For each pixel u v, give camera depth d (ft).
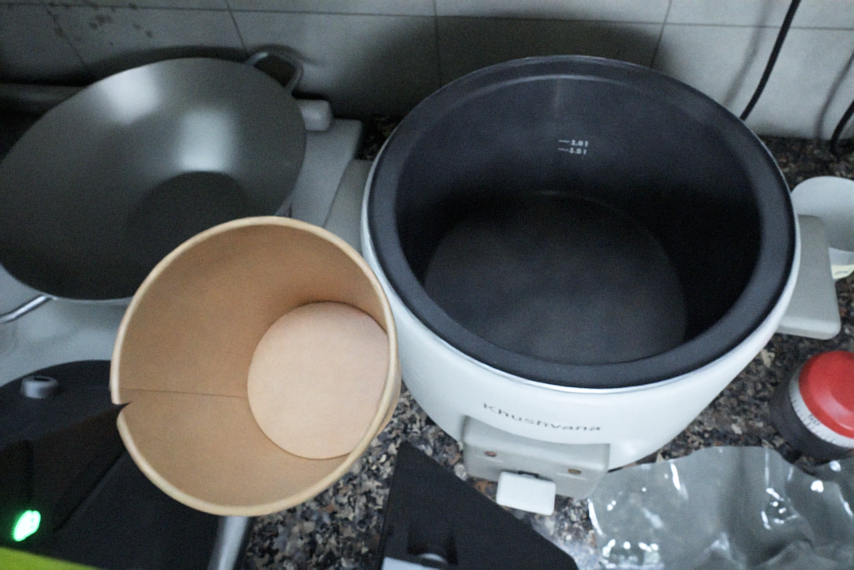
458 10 1.712
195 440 0.457
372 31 1.820
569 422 0.971
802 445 1.349
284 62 1.847
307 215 1.857
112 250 1.756
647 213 1.499
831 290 1.113
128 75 1.853
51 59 2.134
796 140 1.892
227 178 1.914
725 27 1.629
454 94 1.298
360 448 0.375
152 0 1.849
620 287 1.444
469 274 1.496
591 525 1.329
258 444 0.536
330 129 2.058
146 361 0.436
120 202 1.860
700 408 1.091
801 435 1.329
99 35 2.004
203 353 0.507
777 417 1.391
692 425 1.432
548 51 1.782
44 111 2.173
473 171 1.506
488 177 1.548
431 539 0.317
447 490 0.380
